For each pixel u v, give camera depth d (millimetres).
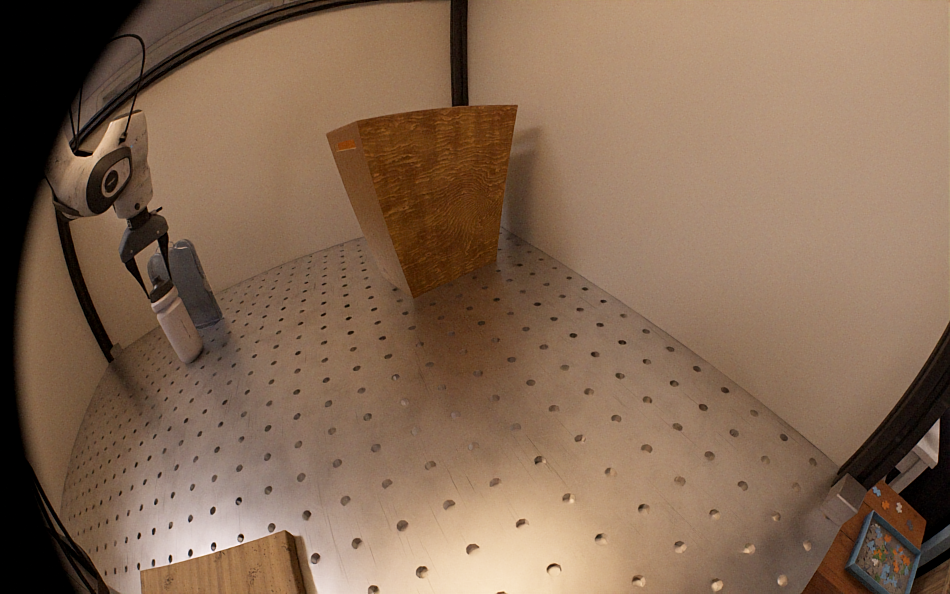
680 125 339
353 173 438
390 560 233
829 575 445
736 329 392
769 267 322
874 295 222
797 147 235
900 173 154
